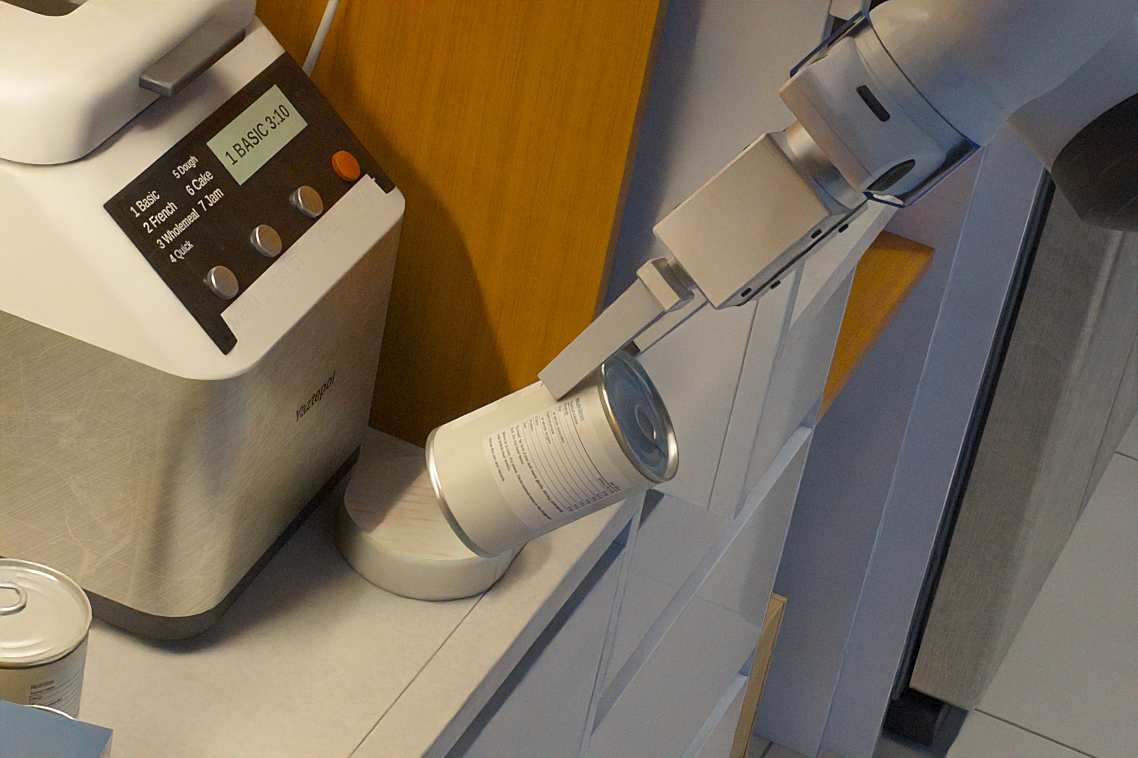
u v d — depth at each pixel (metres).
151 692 1.728
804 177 1.522
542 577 1.878
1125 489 3.756
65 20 1.682
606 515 1.945
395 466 1.898
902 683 3.216
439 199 1.888
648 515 2.065
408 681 1.773
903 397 2.988
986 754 3.273
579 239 1.858
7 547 1.751
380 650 1.793
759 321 1.884
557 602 1.888
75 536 1.728
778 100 1.814
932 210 2.890
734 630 2.513
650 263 1.536
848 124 1.464
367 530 1.837
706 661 2.445
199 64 1.702
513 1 1.807
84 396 1.681
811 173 1.533
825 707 3.183
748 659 2.650
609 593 2.033
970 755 3.267
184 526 1.701
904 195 1.525
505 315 1.904
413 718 1.746
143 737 1.695
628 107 1.805
